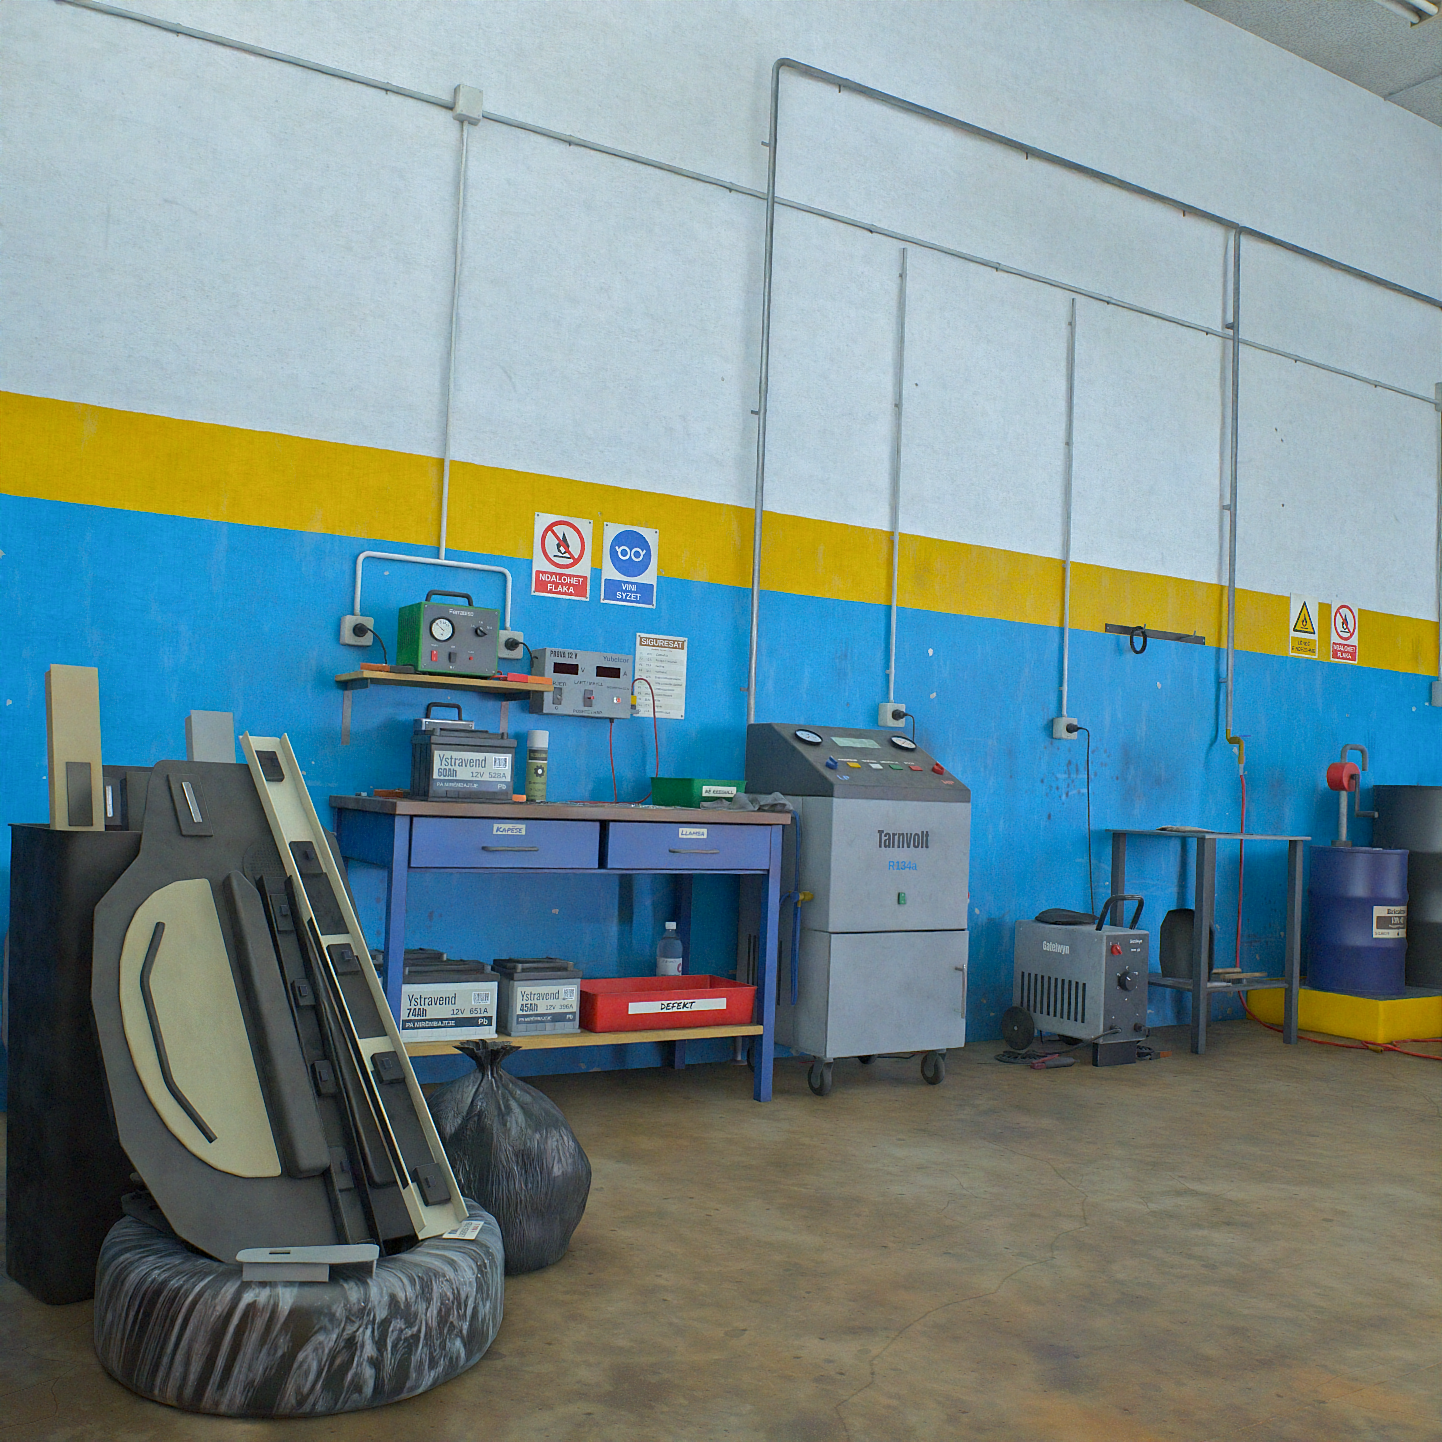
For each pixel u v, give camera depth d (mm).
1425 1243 2979
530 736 4328
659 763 4640
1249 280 6224
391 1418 1992
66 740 2595
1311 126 6484
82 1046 2356
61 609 3712
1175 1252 2879
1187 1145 3800
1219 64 6155
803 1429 2015
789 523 4921
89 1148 2367
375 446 4163
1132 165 5850
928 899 4394
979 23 5424
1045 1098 4347
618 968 4550
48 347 3703
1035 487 5526
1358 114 6677
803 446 4957
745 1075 4531
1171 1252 2879
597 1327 2370
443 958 4003
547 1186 2603
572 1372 2181
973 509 5359
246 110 3978
